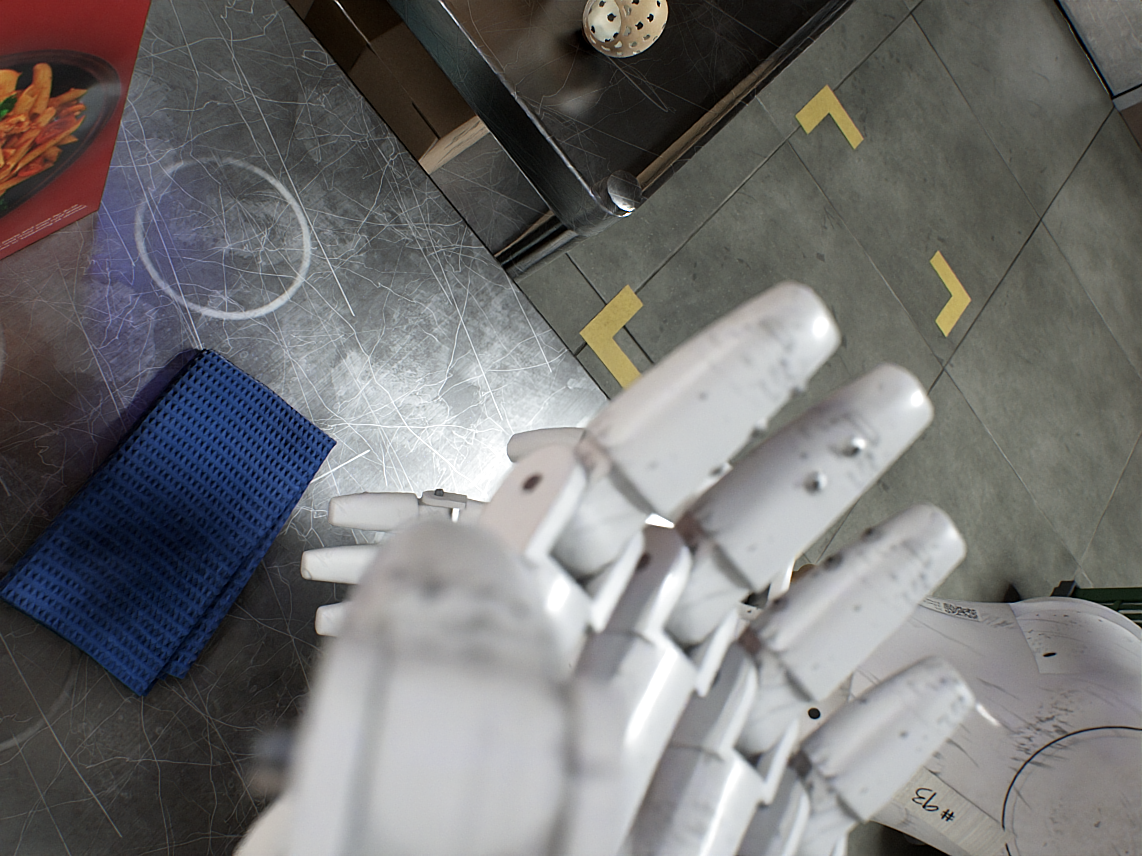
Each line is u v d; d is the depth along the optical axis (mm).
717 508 117
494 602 52
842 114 2000
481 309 486
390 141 474
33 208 348
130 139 410
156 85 419
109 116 315
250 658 402
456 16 516
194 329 411
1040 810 261
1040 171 2363
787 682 124
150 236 408
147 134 414
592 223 563
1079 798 257
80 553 365
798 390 109
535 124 532
